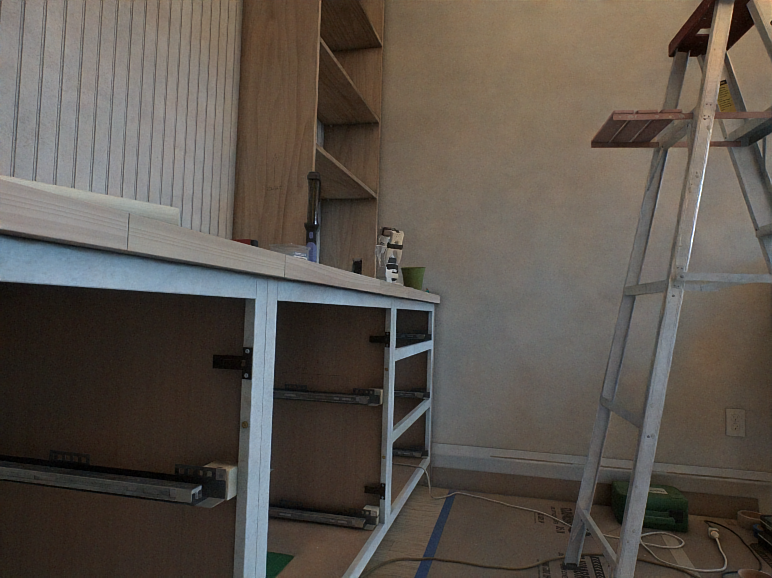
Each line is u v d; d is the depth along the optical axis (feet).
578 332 8.064
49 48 3.831
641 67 8.063
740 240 7.620
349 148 8.999
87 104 4.174
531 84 8.434
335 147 9.060
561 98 8.314
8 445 3.163
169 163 5.155
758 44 7.706
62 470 2.772
